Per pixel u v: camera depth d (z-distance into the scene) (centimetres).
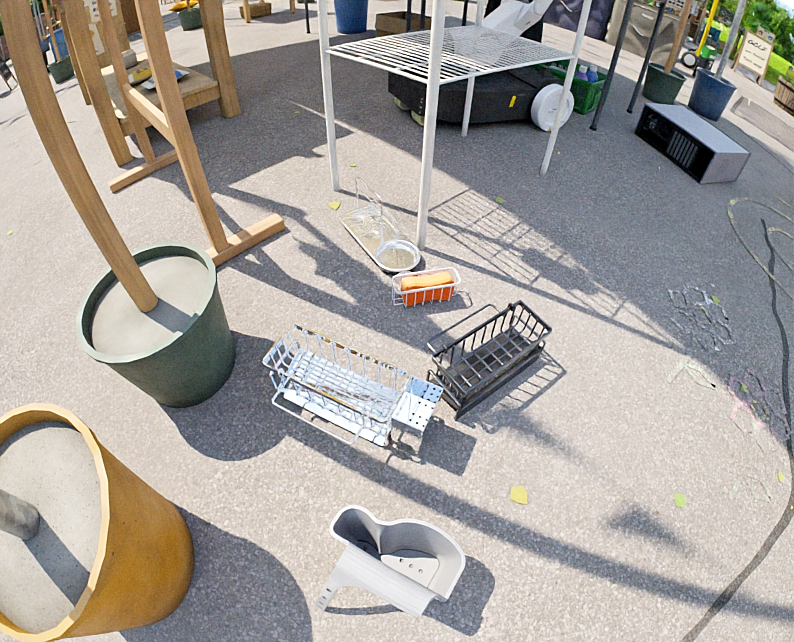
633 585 51.1
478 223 105.6
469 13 335.6
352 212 102.4
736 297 93.9
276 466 63.2
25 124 181.4
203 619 46.3
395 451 66.1
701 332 85.0
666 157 146.4
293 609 49.1
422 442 62.1
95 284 59.1
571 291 91.3
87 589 25.7
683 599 48.4
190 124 146.8
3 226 105.9
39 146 150.3
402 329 82.4
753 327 87.0
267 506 58.9
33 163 137.5
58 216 107.4
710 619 45.0
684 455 65.4
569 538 56.9
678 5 280.3
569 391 74.3
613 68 130.8
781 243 115.4
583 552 55.3
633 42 289.5
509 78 142.2
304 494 60.6
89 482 34.9
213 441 65.1
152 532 40.2
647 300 90.8
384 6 344.1
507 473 64.1
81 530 31.3
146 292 56.6
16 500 28.1
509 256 97.8
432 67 62.2
